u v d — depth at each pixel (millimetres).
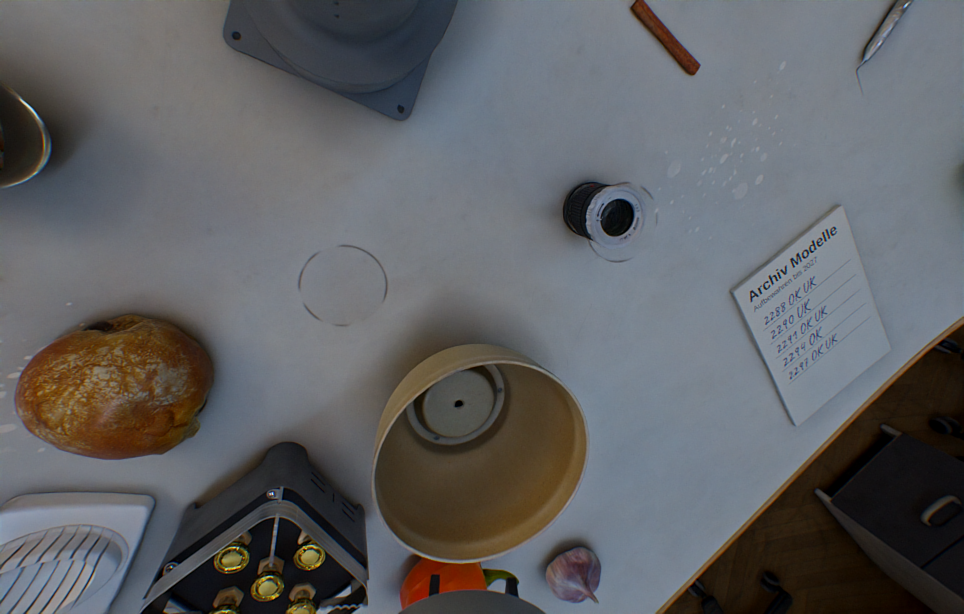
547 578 530
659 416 538
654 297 494
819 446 626
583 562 524
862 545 2105
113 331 350
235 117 352
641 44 420
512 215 429
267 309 394
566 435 412
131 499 398
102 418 322
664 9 418
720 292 515
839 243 535
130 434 334
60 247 345
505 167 416
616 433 528
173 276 369
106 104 330
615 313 487
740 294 516
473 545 394
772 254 521
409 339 434
